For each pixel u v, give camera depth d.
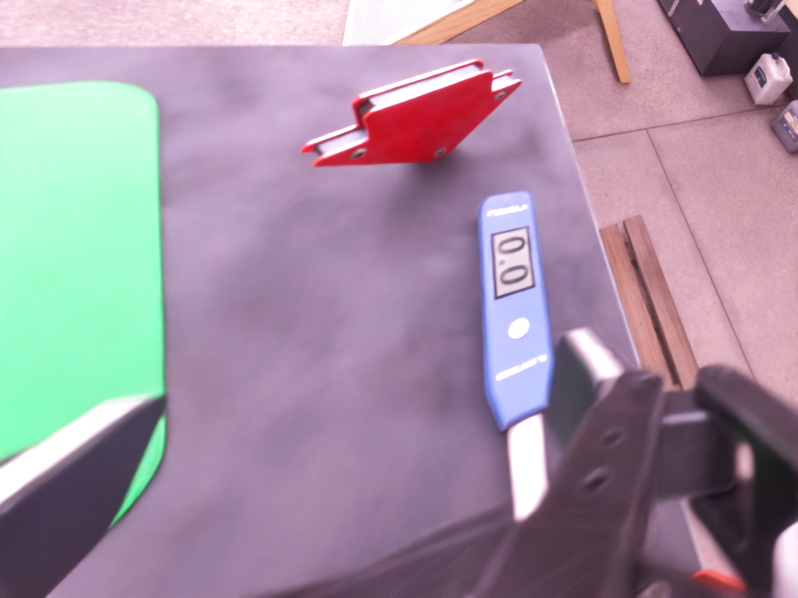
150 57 0.234
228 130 0.229
